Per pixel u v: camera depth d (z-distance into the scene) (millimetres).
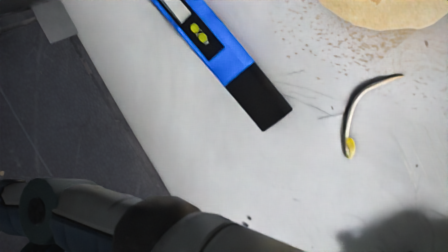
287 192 369
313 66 321
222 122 369
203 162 392
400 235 342
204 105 370
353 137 328
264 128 341
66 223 106
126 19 369
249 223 397
